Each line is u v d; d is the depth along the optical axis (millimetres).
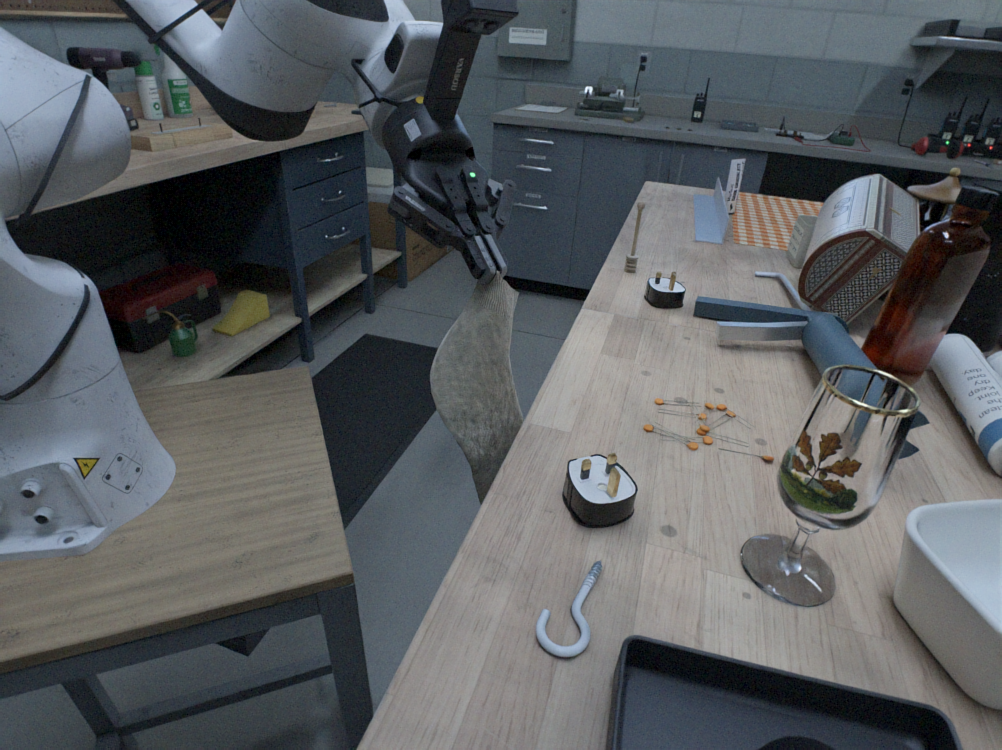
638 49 2840
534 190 2770
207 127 1691
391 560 1501
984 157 2422
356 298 2936
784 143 2331
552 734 292
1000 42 2128
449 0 409
